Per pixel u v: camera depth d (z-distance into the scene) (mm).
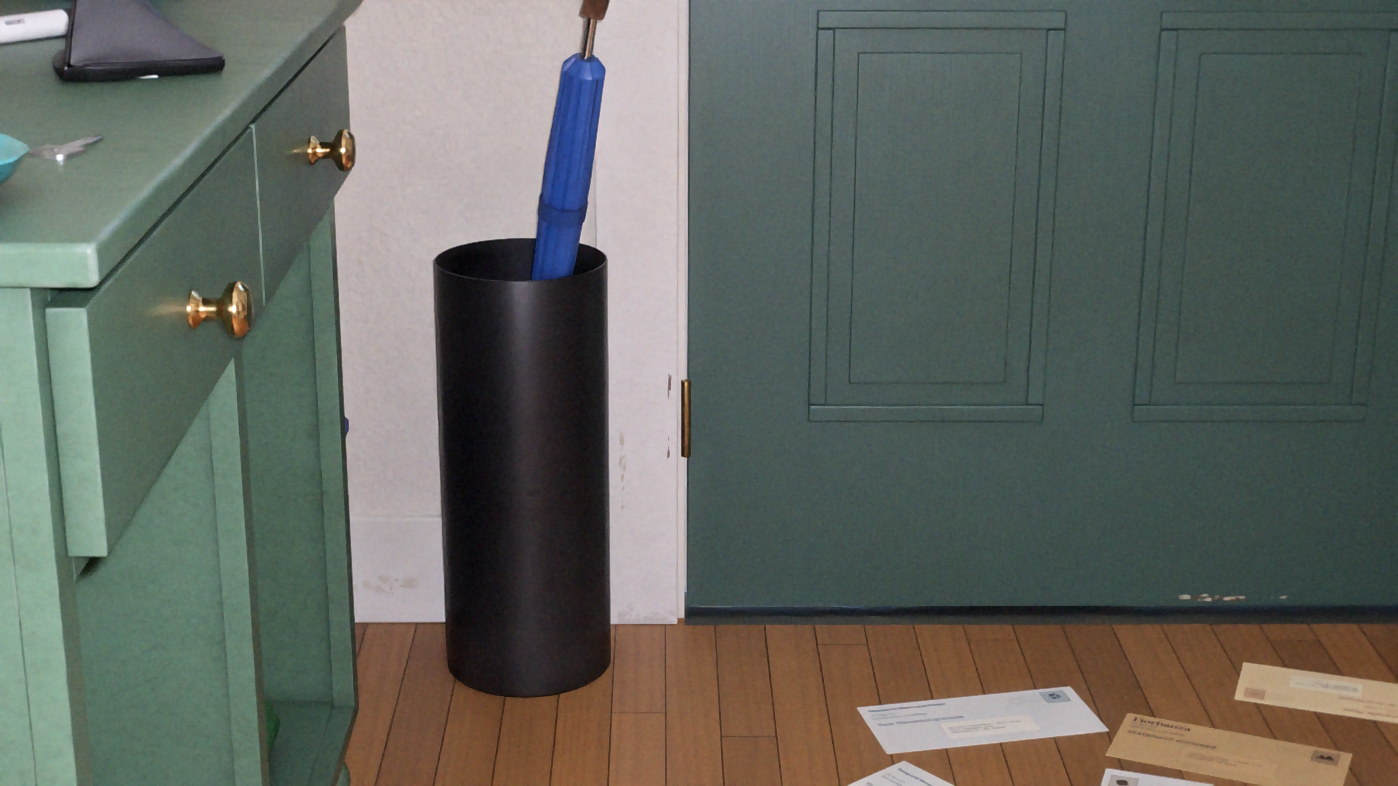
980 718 2263
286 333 1836
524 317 2171
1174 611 2517
